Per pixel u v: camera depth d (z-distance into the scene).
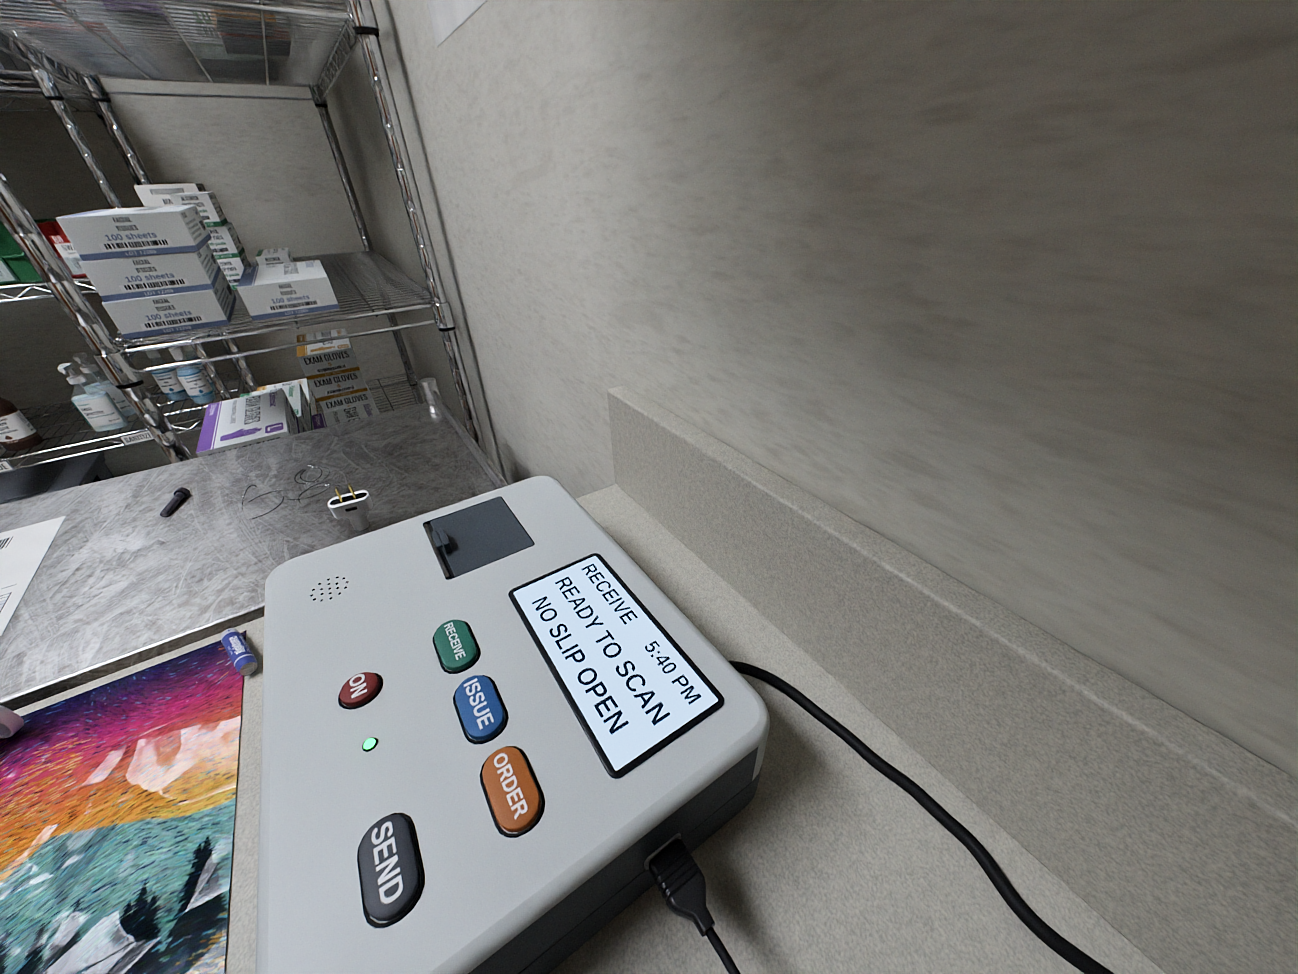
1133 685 0.171
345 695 0.212
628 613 0.250
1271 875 0.143
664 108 0.274
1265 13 0.108
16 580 0.468
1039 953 0.186
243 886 0.211
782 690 0.276
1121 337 0.146
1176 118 0.124
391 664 0.229
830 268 0.221
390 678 0.222
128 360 0.633
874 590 0.236
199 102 1.400
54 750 0.264
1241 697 0.151
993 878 0.202
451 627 0.241
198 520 0.543
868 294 0.209
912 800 0.232
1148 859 0.171
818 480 0.271
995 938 0.190
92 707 0.285
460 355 0.860
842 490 0.259
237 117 1.453
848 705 0.273
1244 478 0.135
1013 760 0.203
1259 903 0.148
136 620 0.421
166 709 0.282
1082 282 0.150
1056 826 0.197
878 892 0.203
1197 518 0.146
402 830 0.168
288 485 0.600
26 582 0.465
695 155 0.267
